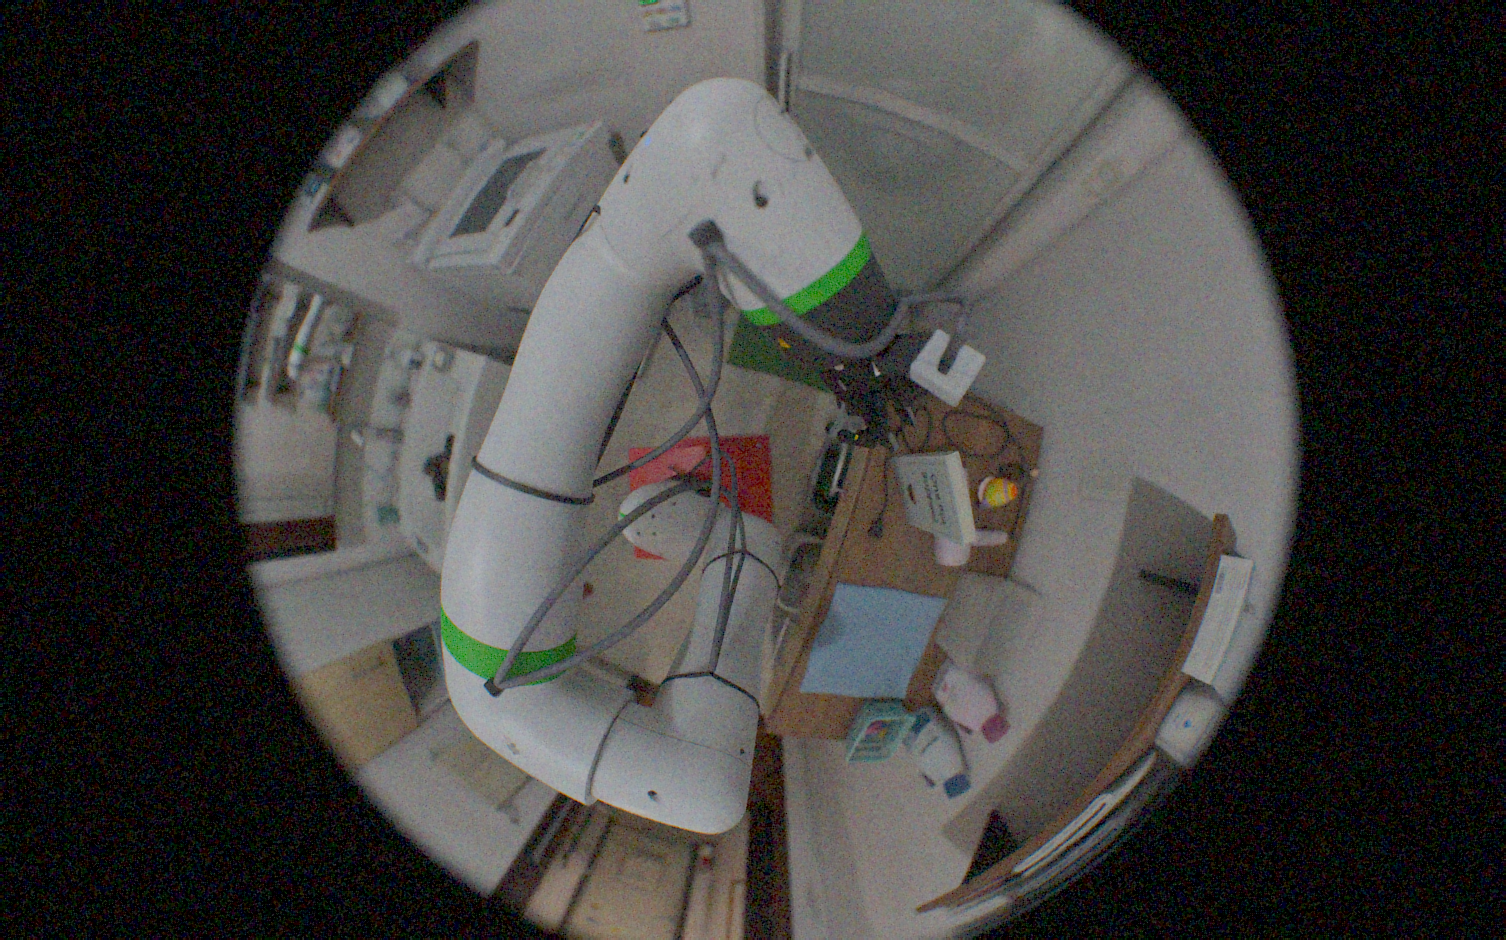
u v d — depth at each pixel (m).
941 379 0.161
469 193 0.487
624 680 1.276
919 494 0.475
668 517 0.499
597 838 0.920
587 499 0.198
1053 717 0.250
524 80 0.278
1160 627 0.144
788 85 0.453
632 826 1.232
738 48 0.309
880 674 0.537
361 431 0.424
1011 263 0.723
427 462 0.665
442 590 0.125
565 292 0.165
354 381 0.376
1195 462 0.158
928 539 0.556
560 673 0.166
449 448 0.701
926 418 0.569
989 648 0.510
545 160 0.480
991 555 0.553
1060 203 0.408
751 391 1.430
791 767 0.964
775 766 1.004
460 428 0.620
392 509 0.565
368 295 0.339
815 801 0.732
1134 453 0.299
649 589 1.382
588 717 0.145
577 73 0.324
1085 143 0.213
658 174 0.107
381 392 0.506
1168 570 0.170
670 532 0.492
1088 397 0.437
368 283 0.320
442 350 0.613
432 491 0.743
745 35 0.269
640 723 0.166
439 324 0.700
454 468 0.614
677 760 0.144
